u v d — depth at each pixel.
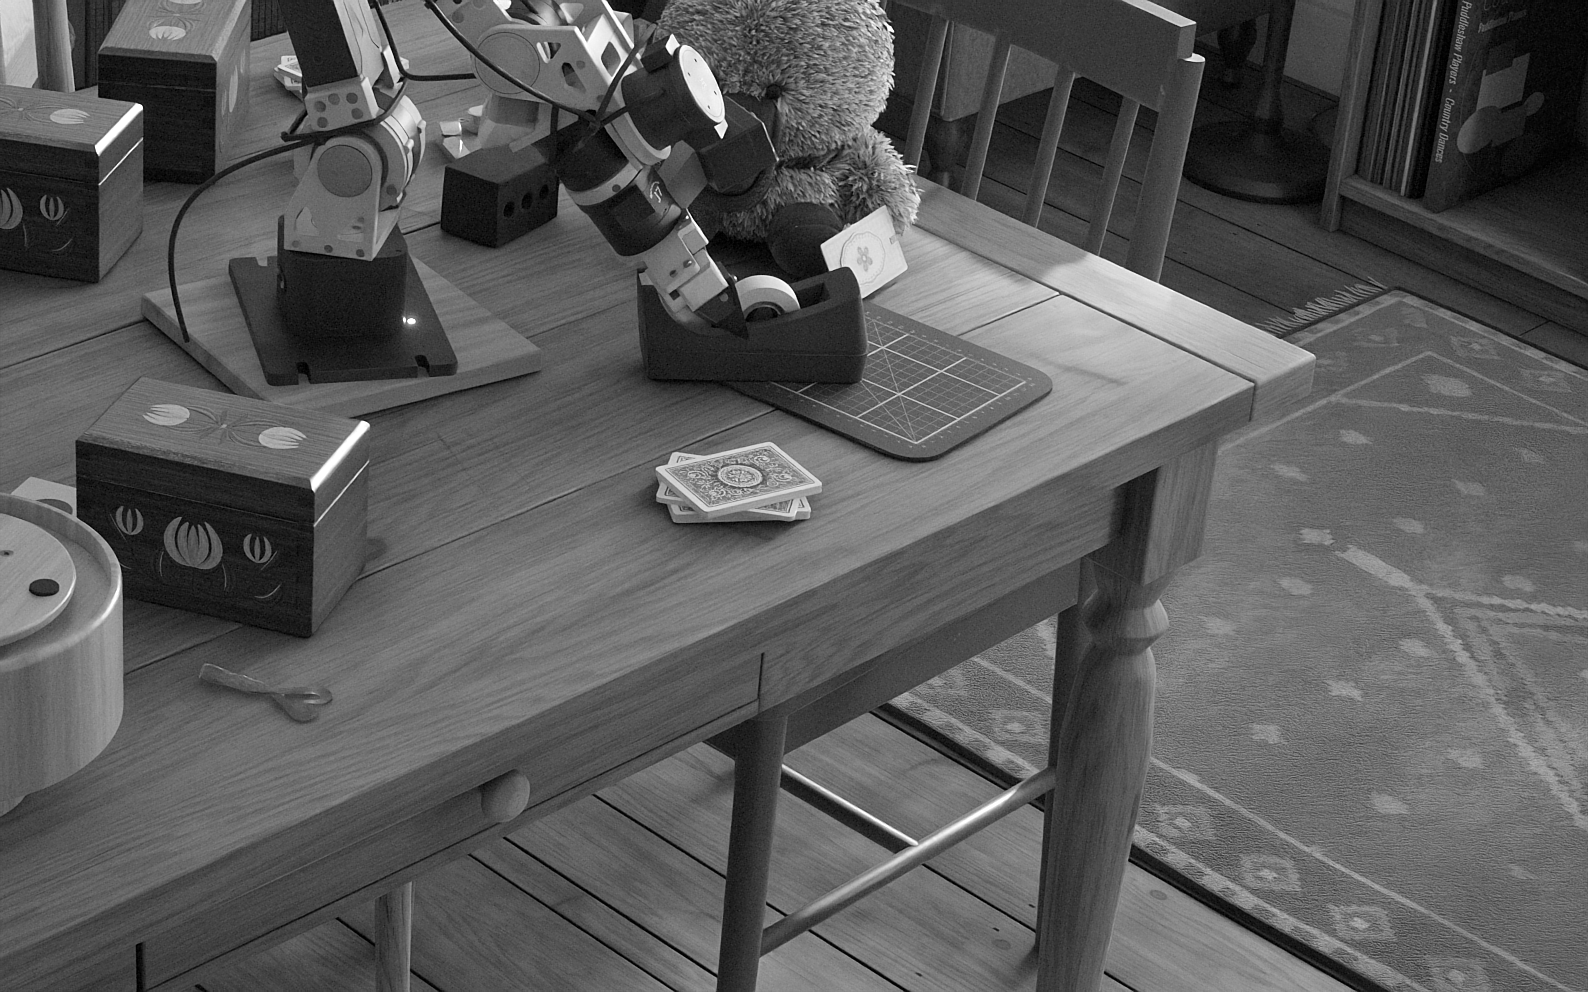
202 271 2.529
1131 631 2.622
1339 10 4.995
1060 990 2.786
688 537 2.250
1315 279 4.483
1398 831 3.375
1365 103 4.552
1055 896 2.751
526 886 3.197
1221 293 4.423
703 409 2.404
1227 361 2.533
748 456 2.316
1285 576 3.791
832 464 2.350
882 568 2.257
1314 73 5.057
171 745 1.995
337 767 1.990
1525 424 4.157
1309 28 5.039
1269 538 3.863
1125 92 2.819
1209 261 4.504
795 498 2.282
